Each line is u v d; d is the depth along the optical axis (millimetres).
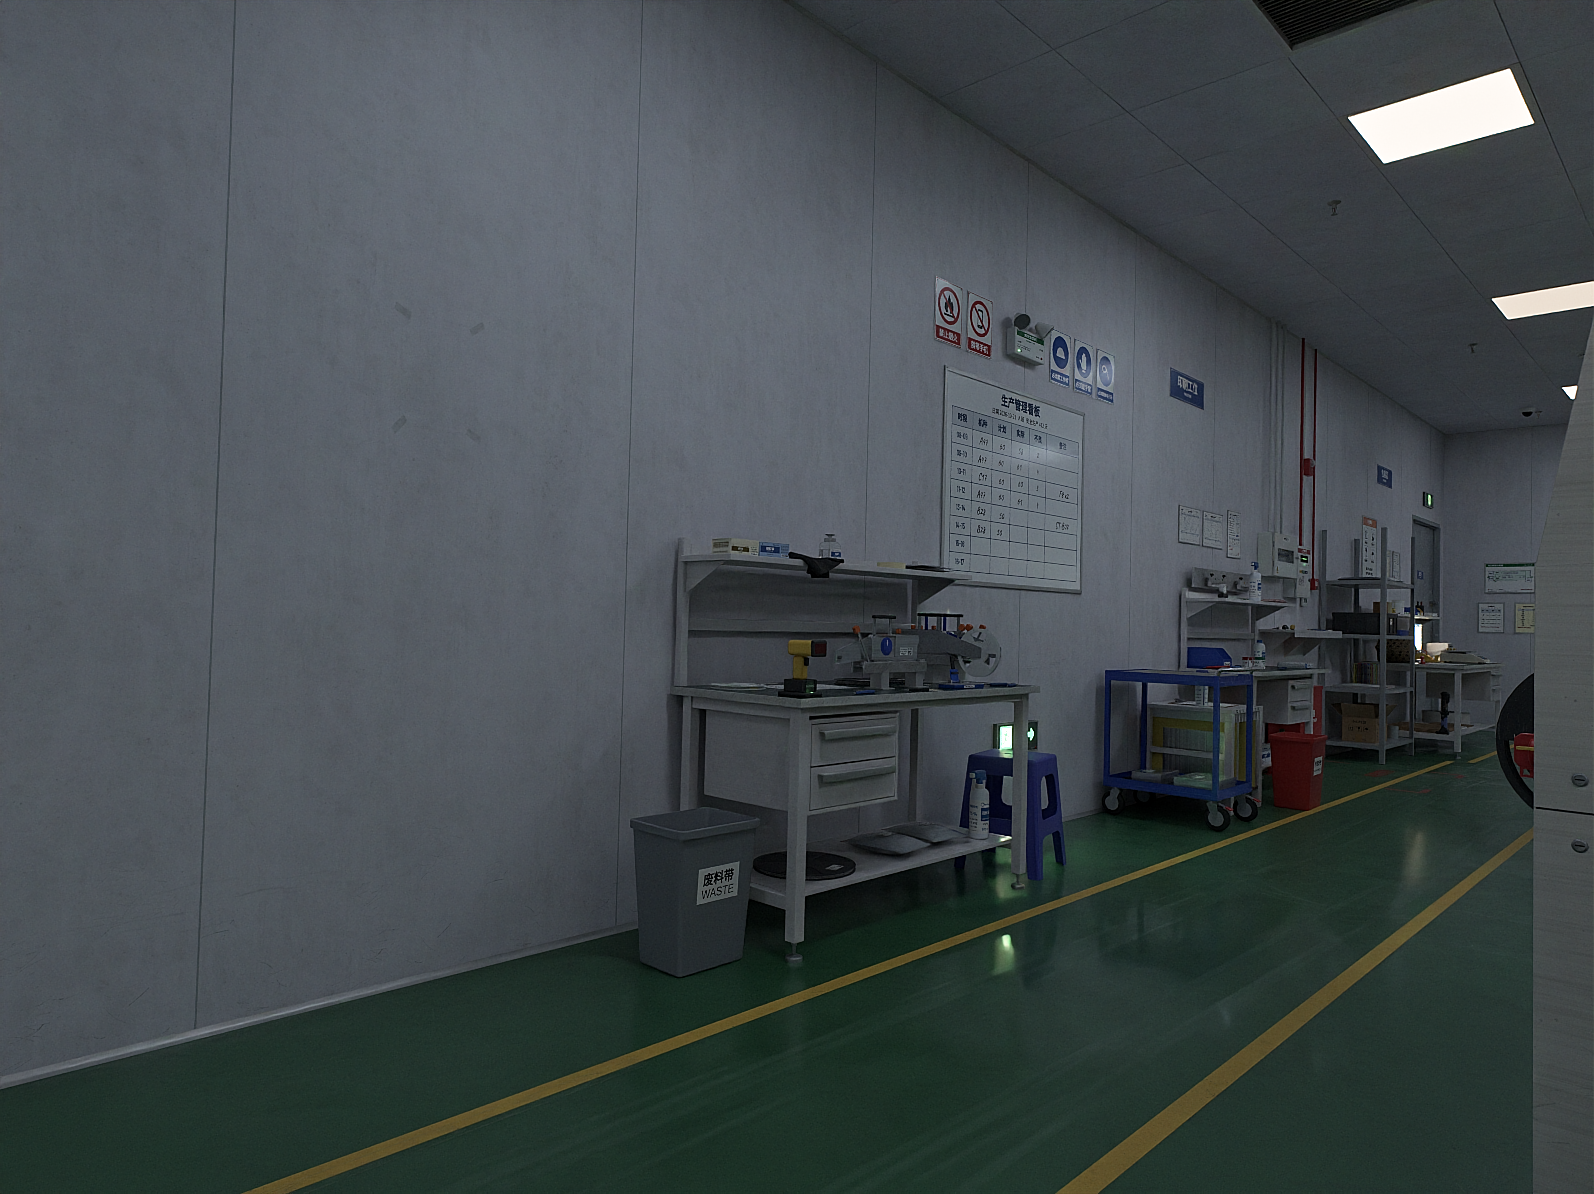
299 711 2430
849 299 3890
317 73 2461
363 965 2542
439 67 2687
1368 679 8313
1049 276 4979
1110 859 4242
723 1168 1777
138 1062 2138
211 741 2293
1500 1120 2034
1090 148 4685
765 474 3563
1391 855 4466
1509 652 10605
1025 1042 2348
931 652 3799
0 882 2021
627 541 3129
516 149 2852
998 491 4641
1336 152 4671
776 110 3602
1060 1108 2031
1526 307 6783
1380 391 9178
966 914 3377
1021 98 4257
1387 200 5171
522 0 2866
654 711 3207
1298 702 6365
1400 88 4117
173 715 2239
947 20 3724
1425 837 4890
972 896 3604
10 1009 2034
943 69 4051
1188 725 5552
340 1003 2482
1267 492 7163
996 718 4638
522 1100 2007
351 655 2519
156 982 2216
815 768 2919
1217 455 6510
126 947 2176
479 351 2770
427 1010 2450
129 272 2179
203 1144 1818
